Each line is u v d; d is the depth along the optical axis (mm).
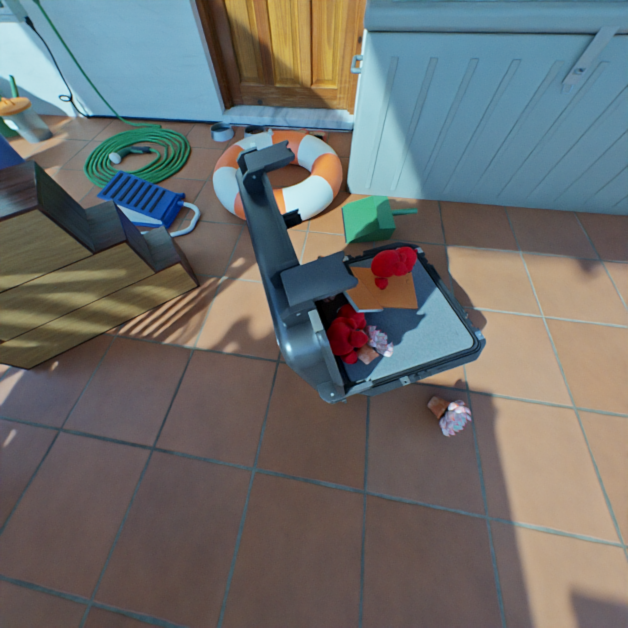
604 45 656
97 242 653
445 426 631
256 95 1495
